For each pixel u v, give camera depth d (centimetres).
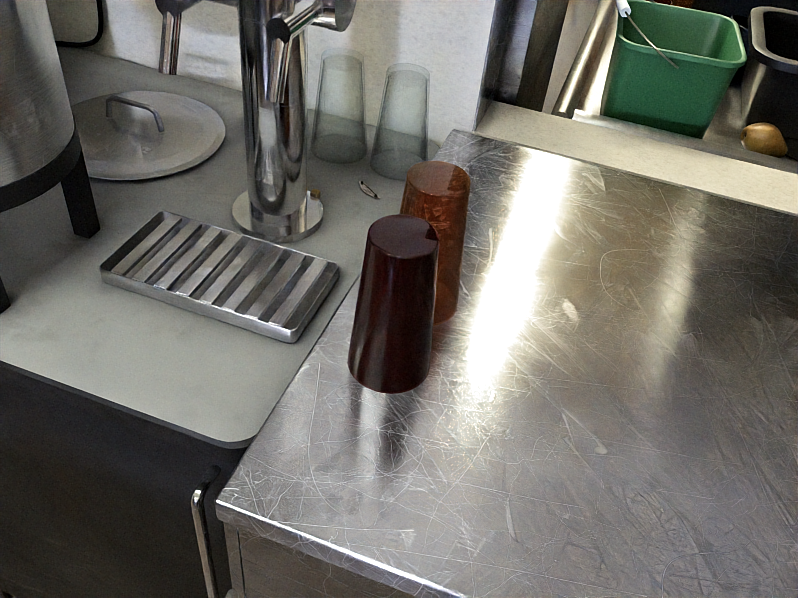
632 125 119.0
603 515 63.2
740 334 82.6
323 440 66.4
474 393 72.3
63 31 127.4
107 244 88.9
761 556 61.6
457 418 69.8
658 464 67.8
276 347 78.6
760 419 73.2
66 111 76.1
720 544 62.1
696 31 131.3
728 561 61.0
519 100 125.9
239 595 73.1
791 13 144.9
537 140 112.1
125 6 119.9
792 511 65.3
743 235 97.7
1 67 64.8
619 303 84.8
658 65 116.4
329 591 65.6
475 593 56.9
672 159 111.5
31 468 98.3
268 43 76.7
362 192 102.4
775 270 92.4
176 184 99.7
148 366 75.0
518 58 117.2
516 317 81.3
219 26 116.2
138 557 104.9
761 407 74.5
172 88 120.2
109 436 84.9
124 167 99.7
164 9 70.4
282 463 64.2
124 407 71.0
